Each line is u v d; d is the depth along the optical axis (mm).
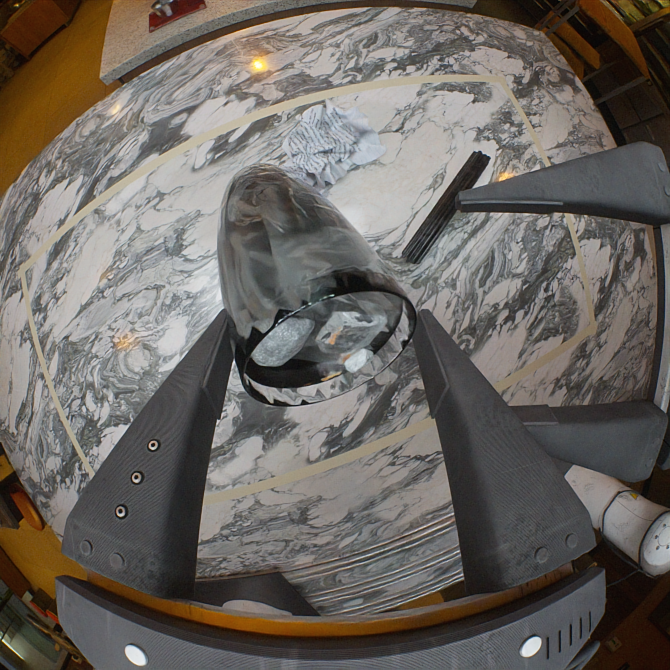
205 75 367
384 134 413
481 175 433
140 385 428
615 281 485
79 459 431
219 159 397
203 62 361
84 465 434
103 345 414
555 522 56
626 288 492
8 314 377
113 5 259
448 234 441
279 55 374
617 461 86
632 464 81
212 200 405
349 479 477
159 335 422
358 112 368
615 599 1050
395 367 459
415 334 134
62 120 1015
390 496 488
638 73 600
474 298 457
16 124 897
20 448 412
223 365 114
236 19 371
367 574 514
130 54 331
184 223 405
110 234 392
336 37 376
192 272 416
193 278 417
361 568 509
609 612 957
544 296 469
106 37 299
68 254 386
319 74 388
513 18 1148
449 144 422
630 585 1047
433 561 493
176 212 401
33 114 929
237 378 441
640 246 486
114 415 429
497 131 424
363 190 422
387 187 425
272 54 373
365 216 428
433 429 478
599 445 90
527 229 451
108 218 388
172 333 424
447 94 408
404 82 400
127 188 385
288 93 389
